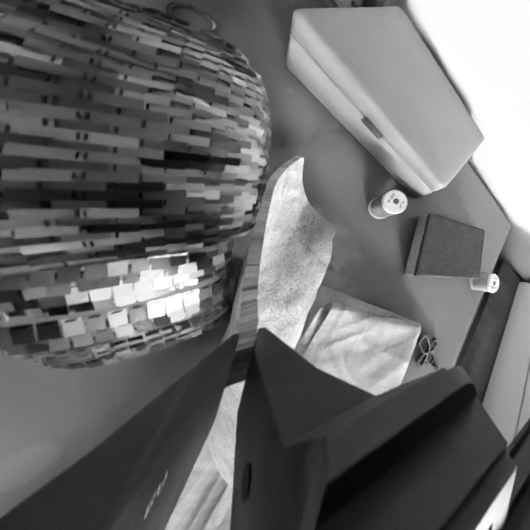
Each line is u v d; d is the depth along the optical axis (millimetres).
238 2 170
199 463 114
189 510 110
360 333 178
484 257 339
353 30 175
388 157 218
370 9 192
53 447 92
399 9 220
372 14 193
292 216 157
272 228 139
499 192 396
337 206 195
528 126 286
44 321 50
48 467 91
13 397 89
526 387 361
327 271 179
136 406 108
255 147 68
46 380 94
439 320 253
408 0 243
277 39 185
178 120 51
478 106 296
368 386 178
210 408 50
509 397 363
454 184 320
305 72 179
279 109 176
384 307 208
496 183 384
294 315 144
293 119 182
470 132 274
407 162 211
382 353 190
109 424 102
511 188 376
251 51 170
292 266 149
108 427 102
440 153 224
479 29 234
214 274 71
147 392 111
